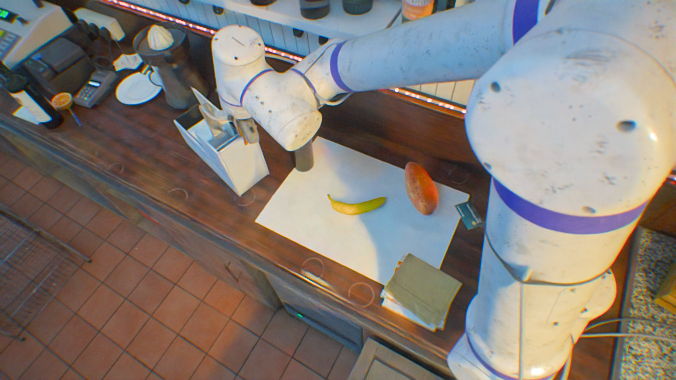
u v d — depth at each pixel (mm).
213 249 1454
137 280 2229
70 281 2260
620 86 211
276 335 1996
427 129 1171
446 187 1188
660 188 921
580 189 265
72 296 2207
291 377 1881
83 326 2105
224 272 1777
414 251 1081
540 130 258
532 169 285
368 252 1091
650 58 219
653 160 219
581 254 349
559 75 226
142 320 2097
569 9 267
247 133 916
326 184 1229
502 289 461
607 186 248
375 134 1320
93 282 2244
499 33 431
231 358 1952
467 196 1165
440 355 951
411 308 984
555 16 272
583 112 228
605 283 706
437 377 1089
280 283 1519
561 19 260
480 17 452
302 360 1920
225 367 1931
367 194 1197
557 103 236
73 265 2317
